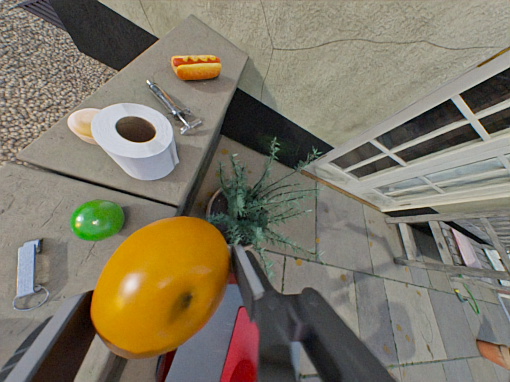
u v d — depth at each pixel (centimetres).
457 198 122.6
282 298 6.3
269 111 80.7
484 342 163.1
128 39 63.0
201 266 6.8
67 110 62.0
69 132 24.7
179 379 37.2
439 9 40.5
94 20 59.3
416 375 110.4
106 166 25.4
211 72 40.9
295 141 97.2
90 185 23.7
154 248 6.4
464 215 119.2
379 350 103.1
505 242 151.7
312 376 78.1
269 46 55.4
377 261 136.4
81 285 19.7
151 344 5.5
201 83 41.8
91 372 17.8
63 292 18.9
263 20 49.5
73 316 5.5
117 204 22.1
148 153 20.6
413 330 126.1
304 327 5.9
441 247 124.7
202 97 40.2
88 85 68.9
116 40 64.3
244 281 7.3
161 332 5.6
